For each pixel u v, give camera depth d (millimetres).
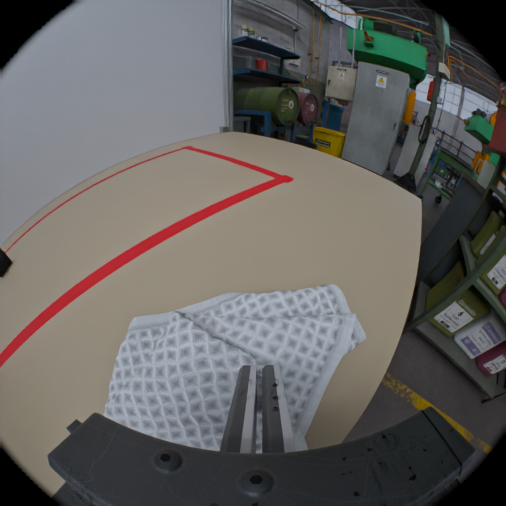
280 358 99
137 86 327
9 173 159
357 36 1013
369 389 90
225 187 276
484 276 310
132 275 159
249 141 515
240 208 233
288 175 314
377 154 2083
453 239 623
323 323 109
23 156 179
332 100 2587
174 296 145
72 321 118
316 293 131
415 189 2216
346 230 207
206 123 590
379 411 511
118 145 420
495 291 261
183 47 304
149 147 503
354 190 290
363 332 116
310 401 88
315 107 1525
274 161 370
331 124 2870
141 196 270
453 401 367
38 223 252
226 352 91
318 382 94
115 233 204
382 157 2049
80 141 315
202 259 173
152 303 140
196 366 86
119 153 439
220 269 165
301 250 182
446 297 484
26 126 135
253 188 273
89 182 372
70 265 165
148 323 118
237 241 191
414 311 742
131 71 275
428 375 557
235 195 257
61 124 232
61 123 230
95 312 128
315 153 445
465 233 510
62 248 187
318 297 129
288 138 2466
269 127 1347
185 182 295
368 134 1991
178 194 265
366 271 163
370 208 249
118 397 70
